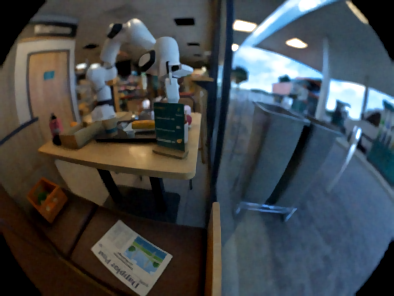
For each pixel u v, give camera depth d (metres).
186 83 10.568
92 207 0.454
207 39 3.654
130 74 6.427
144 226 0.433
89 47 2.388
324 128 0.432
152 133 0.539
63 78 1.188
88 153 0.374
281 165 0.639
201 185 1.273
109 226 0.394
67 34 0.727
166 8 1.508
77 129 0.501
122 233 0.379
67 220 0.333
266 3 1.015
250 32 2.619
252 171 0.733
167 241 0.390
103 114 0.684
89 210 0.433
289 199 0.741
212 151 1.696
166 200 0.963
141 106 0.741
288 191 0.714
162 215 0.922
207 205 1.054
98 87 0.590
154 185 0.798
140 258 0.307
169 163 0.359
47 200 0.278
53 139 0.400
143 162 0.355
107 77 0.622
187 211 0.990
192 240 0.402
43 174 0.410
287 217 0.802
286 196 0.738
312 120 0.730
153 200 1.048
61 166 1.248
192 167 0.348
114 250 0.306
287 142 0.561
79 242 0.274
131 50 4.292
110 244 0.322
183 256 0.342
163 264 0.303
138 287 0.207
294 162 0.655
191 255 0.348
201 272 0.293
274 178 0.696
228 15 0.472
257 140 0.686
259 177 0.724
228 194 1.172
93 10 0.739
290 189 0.700
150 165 0.345
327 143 0.471
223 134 0.906
